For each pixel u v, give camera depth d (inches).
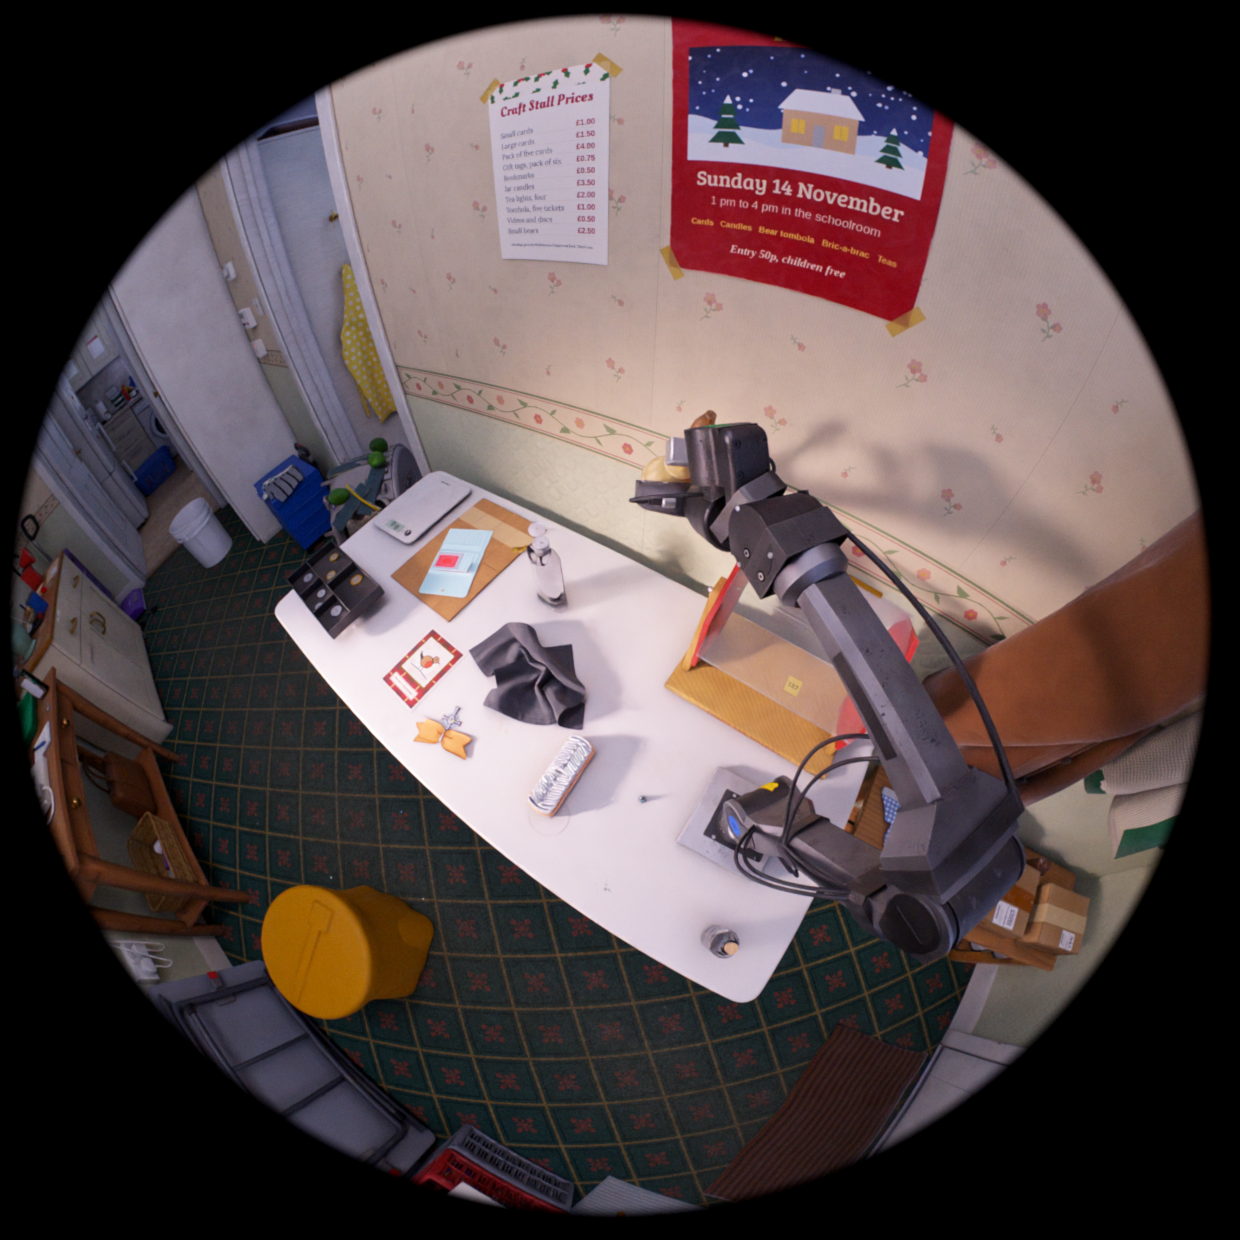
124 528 74.20
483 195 16.98
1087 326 6.74
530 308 22.57
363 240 23.54
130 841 31.50
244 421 60.94
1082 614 11.64
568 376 25.45
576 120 11.43
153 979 17.03
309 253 41.68
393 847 45.46
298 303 42.77
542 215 16.85
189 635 63.95
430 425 39.48
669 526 30.76
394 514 36.68
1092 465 9.92
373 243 23.44
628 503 31.55
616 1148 23.30
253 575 72.92
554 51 8.08
